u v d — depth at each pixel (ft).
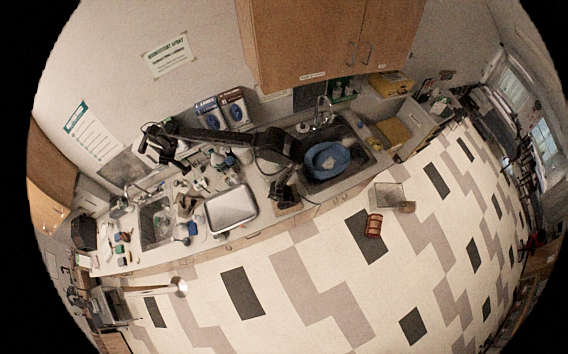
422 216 5.766
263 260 5.097
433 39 3.062
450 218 5.603
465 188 6.311
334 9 1.147
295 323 3.975
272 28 1.152
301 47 1.444
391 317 3.839
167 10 0.962
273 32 1.192
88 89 0.813
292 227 5.151
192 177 3.351
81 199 1.439
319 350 3.351
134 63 1.217
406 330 3.386
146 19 0.863
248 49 1.634
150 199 3.012
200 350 2.830
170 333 2.926
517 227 4.326
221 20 1.509
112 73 1.036
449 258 4.693
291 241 5.453
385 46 1.767
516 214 4.873
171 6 0.950
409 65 3.860
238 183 3.280
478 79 8.211
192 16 1.245
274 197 2.618
